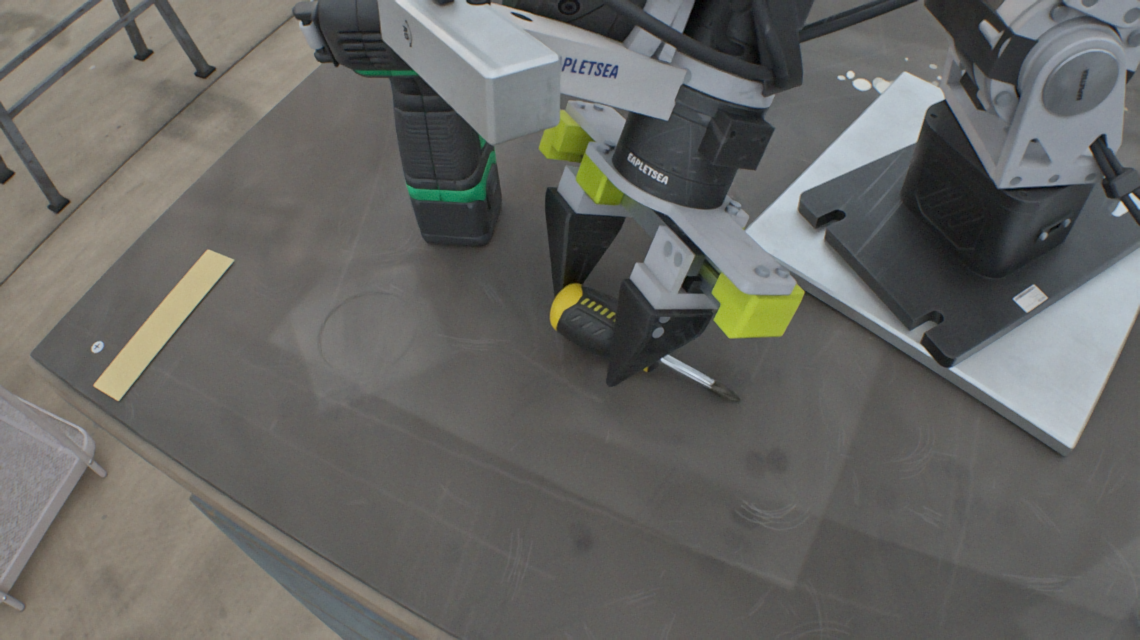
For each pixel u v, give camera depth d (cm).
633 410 38.7
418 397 40.3
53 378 43.6
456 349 41.8
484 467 37.6
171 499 140.6
